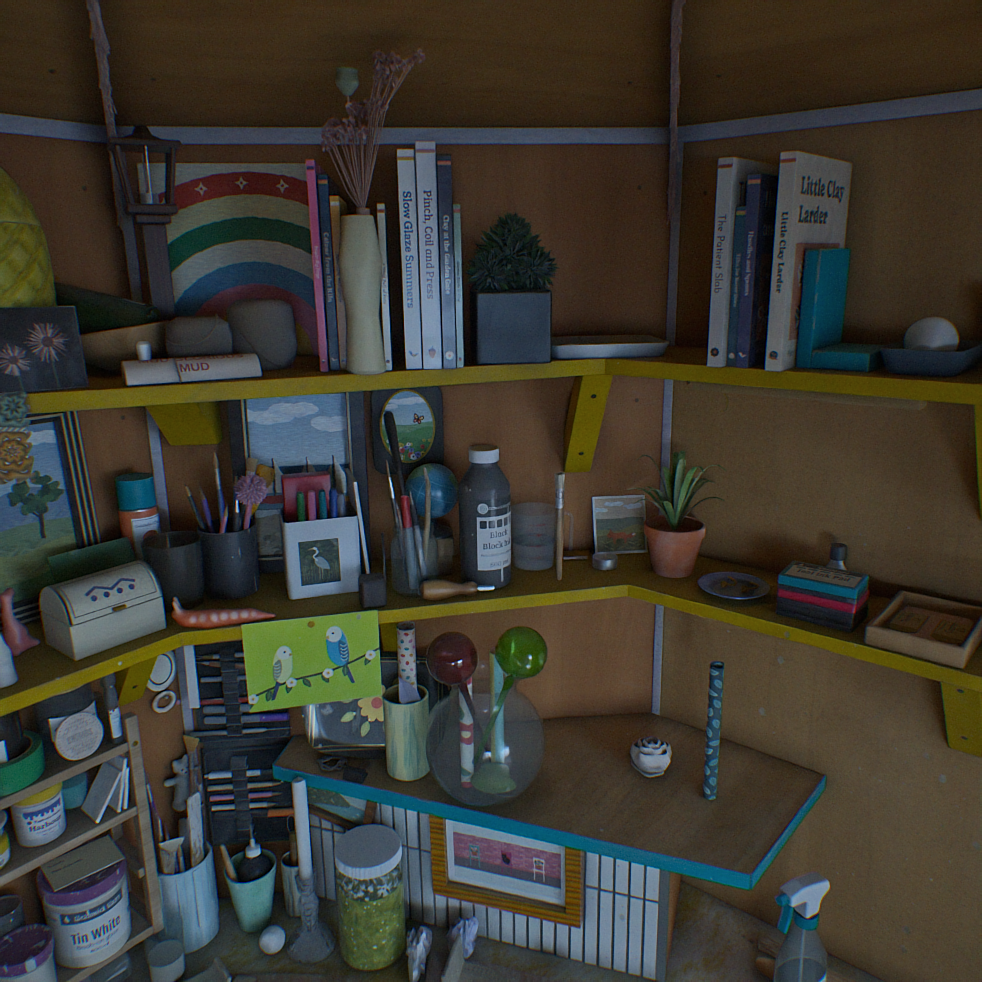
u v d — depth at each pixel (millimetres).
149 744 1370
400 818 1393
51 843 1165
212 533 1235
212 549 1189
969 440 1084
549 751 1375
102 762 1188
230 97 1101
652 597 1225
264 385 1005
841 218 1088
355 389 1047
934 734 1189
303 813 1323
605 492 1379
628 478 1377
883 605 1161
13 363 910
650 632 1452
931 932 1253
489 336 1097
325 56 1009
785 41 968
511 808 1234
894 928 1289
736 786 1279
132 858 1289
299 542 1189
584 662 1455
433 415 1300
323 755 1373
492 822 1221
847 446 1181
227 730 1396
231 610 1130
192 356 1027
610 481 1375
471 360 1164
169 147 1089
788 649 1302
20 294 918
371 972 1340
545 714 1473
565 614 1428
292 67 1032
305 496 1229
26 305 927
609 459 1365
